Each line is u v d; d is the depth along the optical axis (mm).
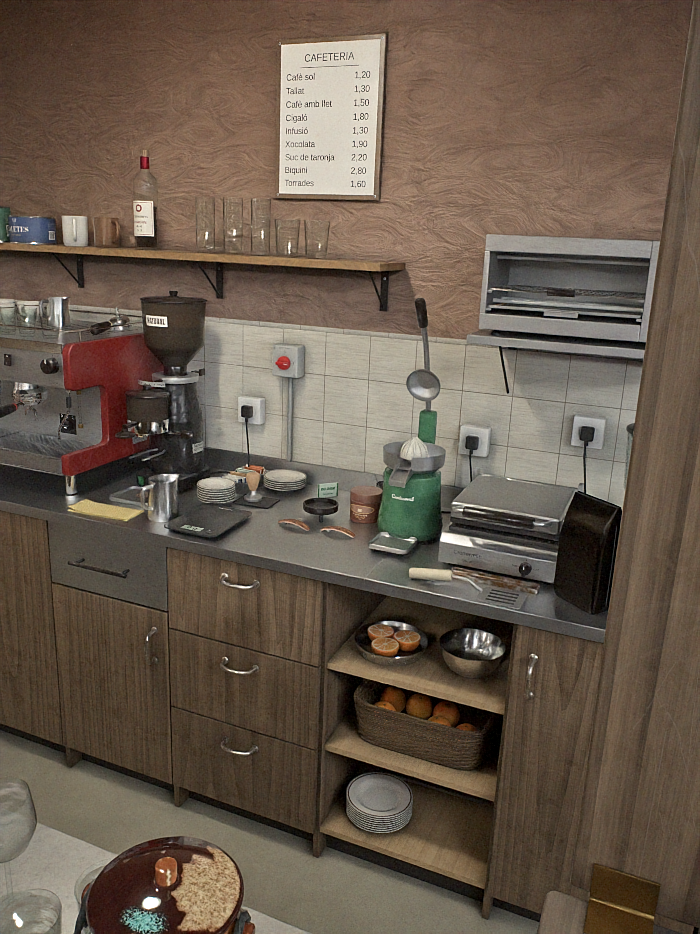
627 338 1844
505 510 1914
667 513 601
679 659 641
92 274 2761
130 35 2479
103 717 2398
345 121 2259
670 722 664
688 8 1881
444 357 2320
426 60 2146
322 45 2232
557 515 1888
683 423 573
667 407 573
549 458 2269
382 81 2191
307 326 2482
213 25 2362
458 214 2213
